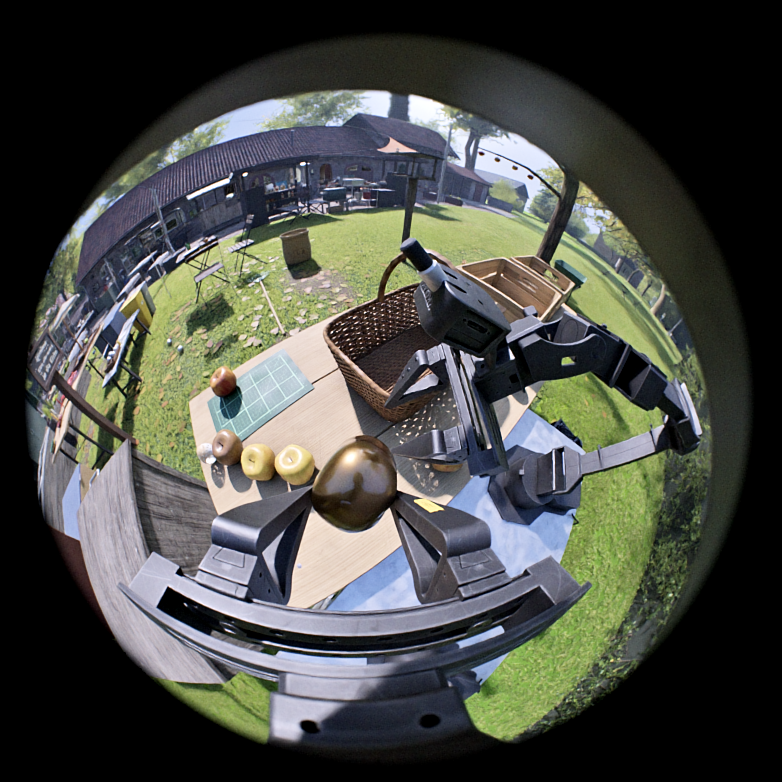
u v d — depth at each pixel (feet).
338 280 6.990
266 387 1.554
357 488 0.330
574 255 25.845
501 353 0.447
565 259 18.028
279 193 13.682
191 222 16.608
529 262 2.960
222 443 1.101
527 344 0.407
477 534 0.207
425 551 0.294
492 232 15.455
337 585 0.909
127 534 0.513
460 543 0.199
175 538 1.017
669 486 2.766
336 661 0.664
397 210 16.028
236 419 1.382
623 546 2.430
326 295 6.415
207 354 4.827
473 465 0.464
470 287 0.346
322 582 0.907
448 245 10.478
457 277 0.344
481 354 0.364
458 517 0.248
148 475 1.105
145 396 3.816
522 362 0.470
